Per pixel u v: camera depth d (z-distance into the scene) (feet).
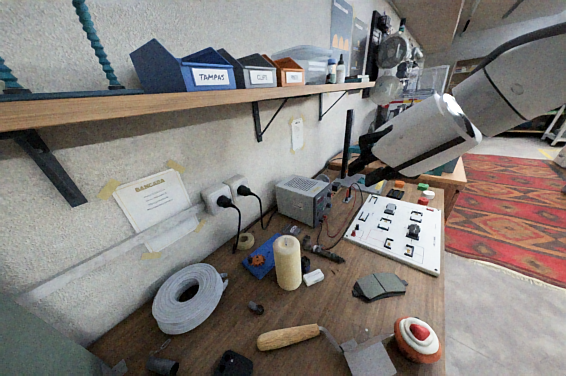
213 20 1.523
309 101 2.994
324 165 4.156
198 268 1.718
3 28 0.828
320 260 1.890
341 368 1.147
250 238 2.171
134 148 1.317
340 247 2.020
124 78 1.184
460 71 14.447
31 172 0.988
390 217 2.314
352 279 1.671
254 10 1.798
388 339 1.255
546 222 5.872
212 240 2.105
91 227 1.239
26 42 0.881
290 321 1.410
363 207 2.558
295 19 2.274
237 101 0.945
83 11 0.717
